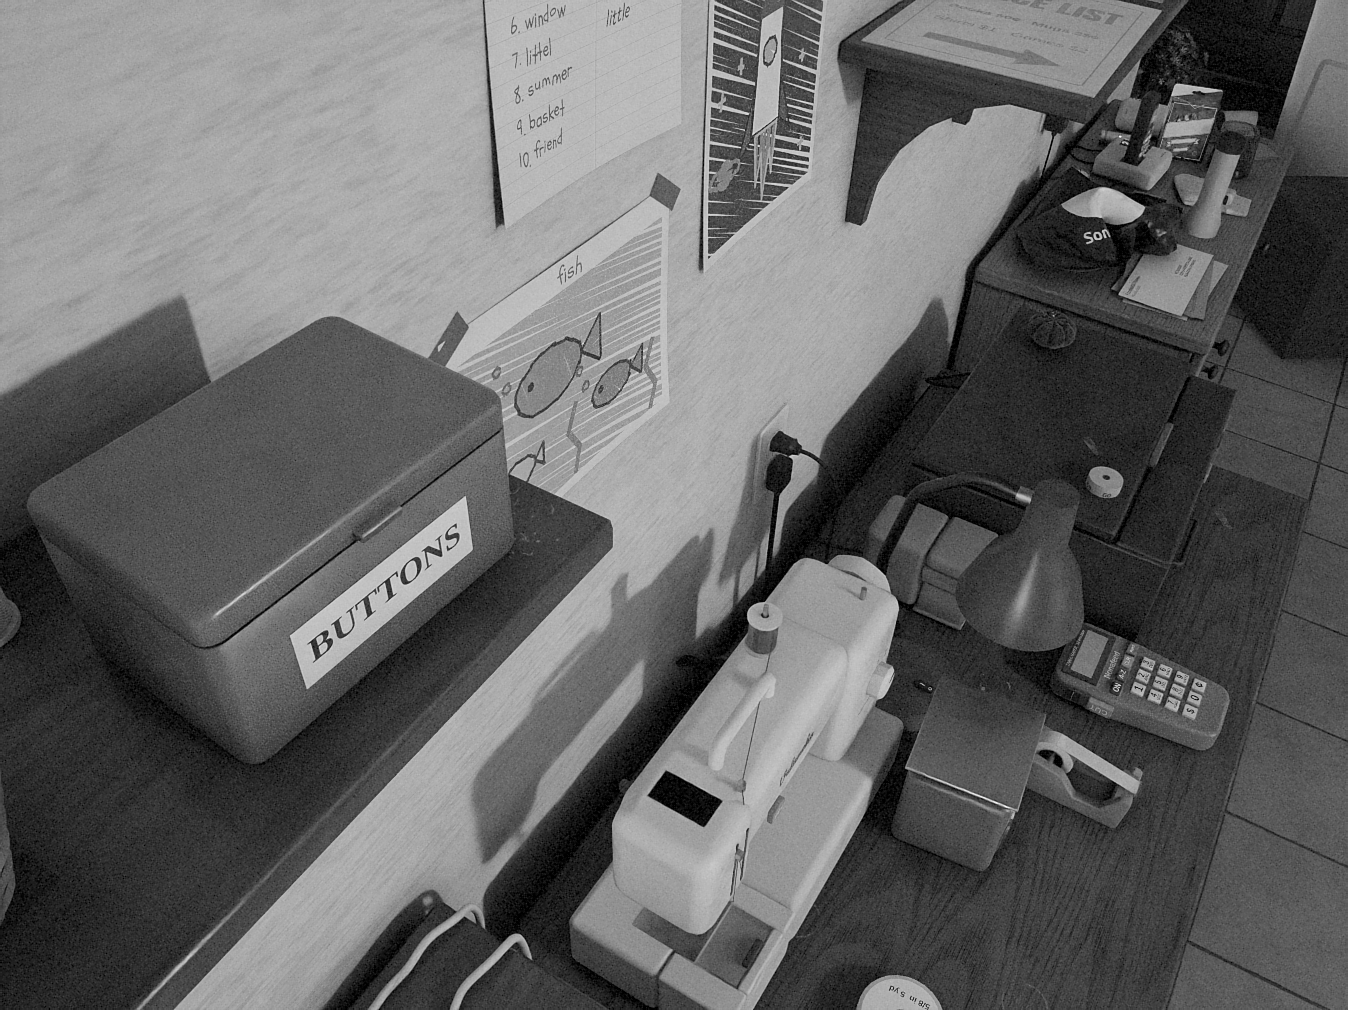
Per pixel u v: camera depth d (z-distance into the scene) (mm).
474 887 1085
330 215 584
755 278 1113
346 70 554
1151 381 1563
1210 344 1734
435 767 921
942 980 1092
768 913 1051
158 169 483
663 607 1243
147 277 500
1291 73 4722
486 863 1088
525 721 1041
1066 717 1335
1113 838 1214
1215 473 1680
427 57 600
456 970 925
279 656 385
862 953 1111
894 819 1189
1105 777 1247
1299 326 3152
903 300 1620
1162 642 1427
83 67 434
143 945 353
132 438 411
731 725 929
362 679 436
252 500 388
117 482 392
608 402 939
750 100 950
